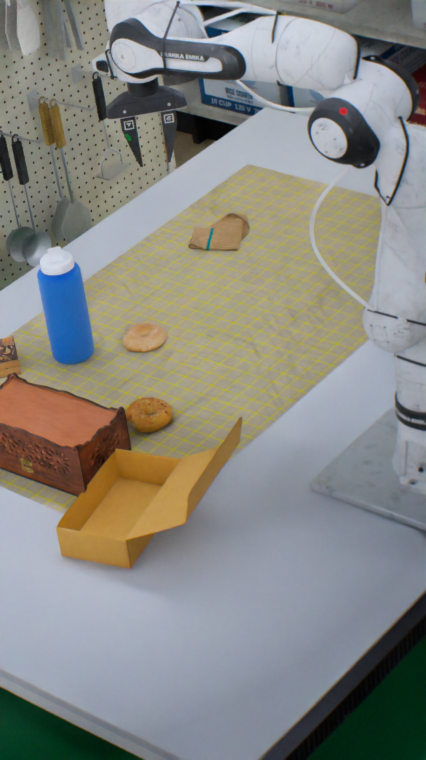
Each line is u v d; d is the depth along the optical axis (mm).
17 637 3055
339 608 2969
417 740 3449
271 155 4356
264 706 2807
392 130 2931
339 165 4256
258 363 3623
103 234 4174
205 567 3124
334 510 3190
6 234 4380
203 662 2920
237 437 3183
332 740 3497
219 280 3915
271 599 3021
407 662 3643
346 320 3696
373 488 3196
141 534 3101
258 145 4411
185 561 3147
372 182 4161
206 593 3065
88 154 4518
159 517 3120
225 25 5985
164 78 6339
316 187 4185
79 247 4143
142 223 4186
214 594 3059
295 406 3478
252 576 3080
